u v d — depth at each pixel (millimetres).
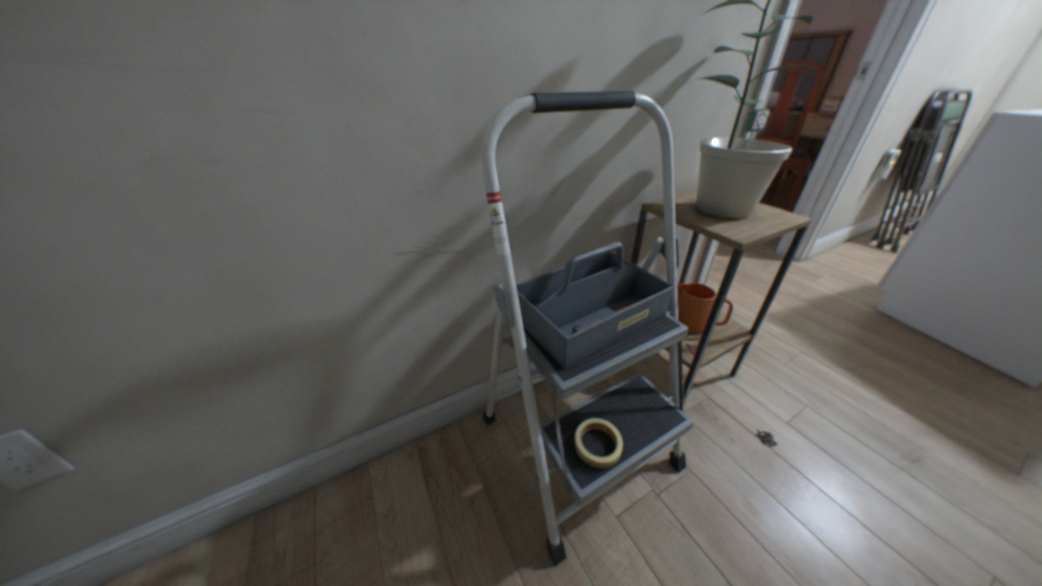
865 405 1071
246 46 449
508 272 540
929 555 736
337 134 544
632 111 822
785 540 758
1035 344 1114
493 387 842
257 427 712
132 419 587
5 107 378
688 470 891
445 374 919
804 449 943
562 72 686
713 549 743
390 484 857
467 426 999
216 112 463
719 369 1198
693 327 1049
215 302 568
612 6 675
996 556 735
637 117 839
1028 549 746
